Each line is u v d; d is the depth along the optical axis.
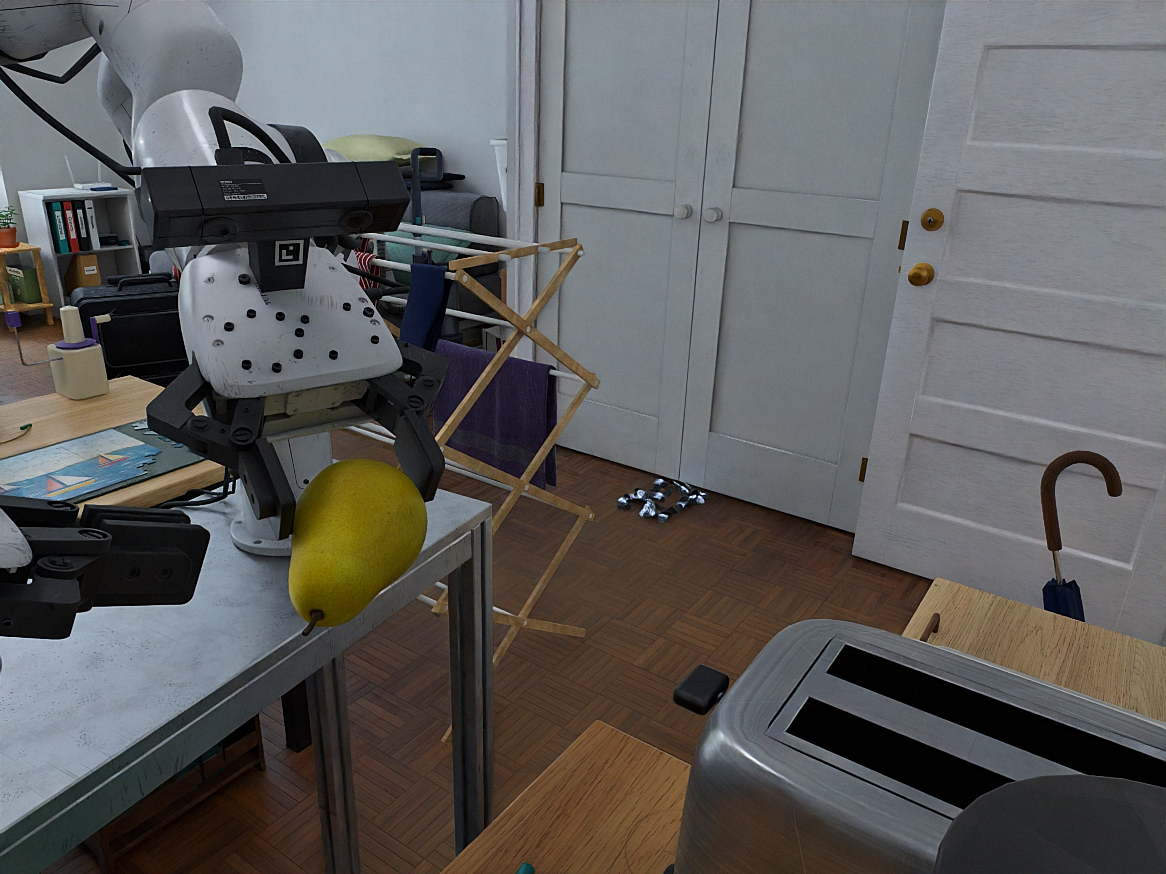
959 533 2.562
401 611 2.409
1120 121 2.060
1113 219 2.125
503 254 1.677
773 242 2.800
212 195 0.396
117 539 0.310
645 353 3.206
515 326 1.751
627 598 2.513
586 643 2.299
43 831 0.574
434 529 0.942
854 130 2.557
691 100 2.807
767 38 2.623
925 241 2.379
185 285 0.451
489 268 4.517
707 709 0.469
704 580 2.623
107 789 0.612
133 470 1.461
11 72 4.888
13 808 0.562
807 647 0.470
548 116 3.135
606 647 2.285
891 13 2.411
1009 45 2.137
